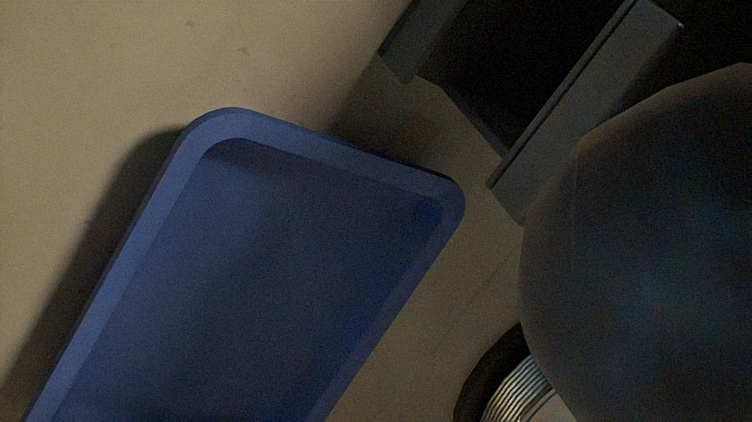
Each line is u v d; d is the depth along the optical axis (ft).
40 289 1.246
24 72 1.080
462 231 1.472
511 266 1.558
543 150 0.993
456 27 1.244
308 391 1.465
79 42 1.084
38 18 1.053
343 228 1.361
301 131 1.168
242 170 1.243
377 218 1.375
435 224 1.344
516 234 1.520
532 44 1.306
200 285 1.322
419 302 1.524
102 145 1.165
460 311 1.572
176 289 1.311
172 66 1.142
